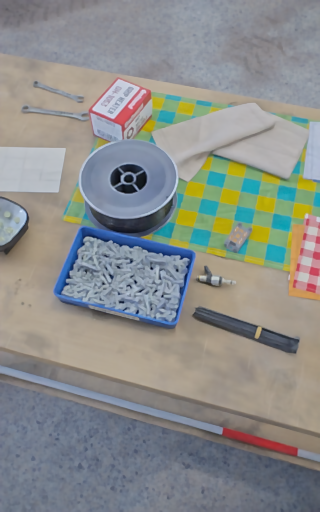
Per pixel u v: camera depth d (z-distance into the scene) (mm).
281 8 2711
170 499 1552
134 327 904
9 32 2663
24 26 2685
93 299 914
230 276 950
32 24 2692
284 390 843
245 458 1605
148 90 1082
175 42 2595
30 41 2624
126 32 2642
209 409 1466
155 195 949
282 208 1021
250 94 2399
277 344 868
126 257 961
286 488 1560
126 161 995
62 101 1186
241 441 1420
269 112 1152
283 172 1046
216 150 1086
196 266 962
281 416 822
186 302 925
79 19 2703
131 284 927
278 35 2604
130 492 1564
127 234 992
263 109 1159
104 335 897
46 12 2739
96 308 900
